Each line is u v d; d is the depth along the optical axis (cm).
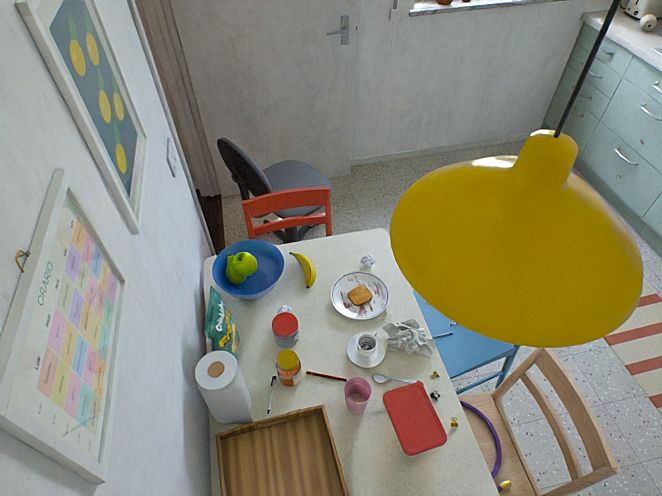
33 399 43.2
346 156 292.4
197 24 210.1
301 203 181.9
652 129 235.5
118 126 87.2
